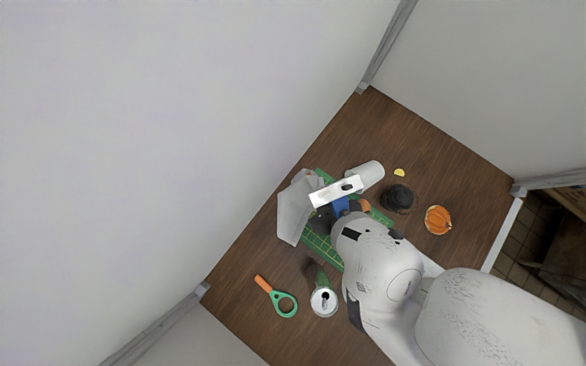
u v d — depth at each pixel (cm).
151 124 8.4
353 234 20.5
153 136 8.9
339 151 54.0
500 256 121.7
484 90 38.9
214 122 12.2
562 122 33.6
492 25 29.7
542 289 116.3
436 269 45.4
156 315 29.8
